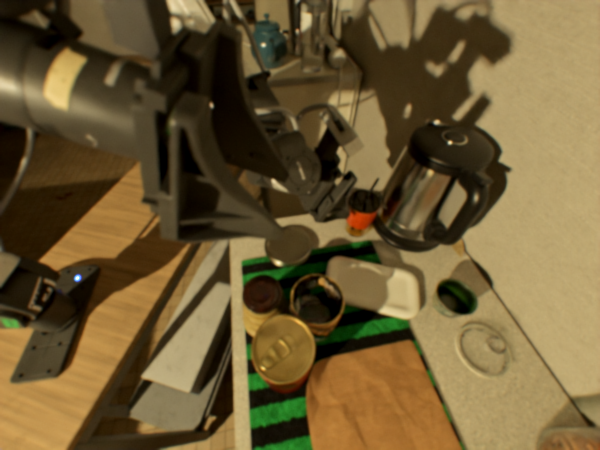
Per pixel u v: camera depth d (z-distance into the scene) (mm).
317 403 369
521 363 408
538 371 401
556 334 391
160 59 116
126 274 508
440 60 543
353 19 924
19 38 123
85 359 413
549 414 367
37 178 1831
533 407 372
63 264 523
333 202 397
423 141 410
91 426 381
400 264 521
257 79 328
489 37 429
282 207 1357
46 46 133
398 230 508
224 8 256
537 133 377
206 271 1079
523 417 365
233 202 166
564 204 356
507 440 350
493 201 466
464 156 384
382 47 760
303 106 941
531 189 397
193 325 940
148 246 550
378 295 465
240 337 435
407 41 642
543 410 370
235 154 226
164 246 550
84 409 372
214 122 204
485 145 401
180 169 125
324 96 926
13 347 425
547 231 383
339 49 858
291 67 908
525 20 372
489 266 494
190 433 750
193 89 145
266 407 371
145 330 461
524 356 414
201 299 1002
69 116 134
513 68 398
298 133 288
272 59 835
